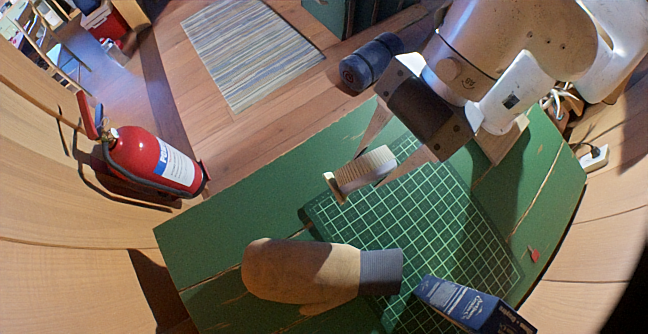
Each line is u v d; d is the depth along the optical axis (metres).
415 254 0.339
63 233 0.276
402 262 0.312
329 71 1.474
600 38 0.134
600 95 0.144
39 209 0.251
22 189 0.234
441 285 0.251
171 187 0.632
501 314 0.123
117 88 1.691
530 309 0.197
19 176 0.239
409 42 1.511
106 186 0.479
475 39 0.139
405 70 0.207
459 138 0.174
